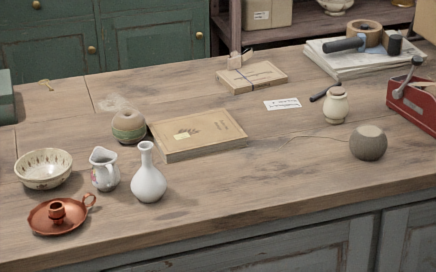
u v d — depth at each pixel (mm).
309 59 1960
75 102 1748
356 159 1501
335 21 3385
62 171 1382
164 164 1493
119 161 1505
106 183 1375
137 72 1898
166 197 1387
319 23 3365
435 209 1543
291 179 1437
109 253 1291
